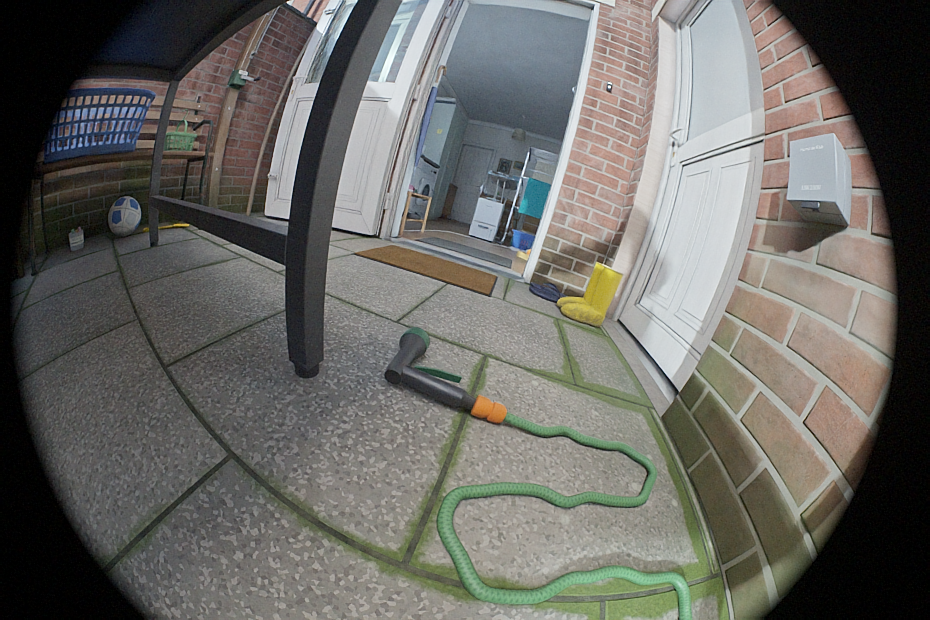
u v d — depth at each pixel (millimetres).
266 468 195
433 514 214
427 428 334
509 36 1789
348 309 596
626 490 265
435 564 159
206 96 718
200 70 549
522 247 3095
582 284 1315
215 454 174
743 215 392
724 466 209
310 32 1042
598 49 804
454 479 265
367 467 249
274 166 1289
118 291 273
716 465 226
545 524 217
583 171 1123
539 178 3136
